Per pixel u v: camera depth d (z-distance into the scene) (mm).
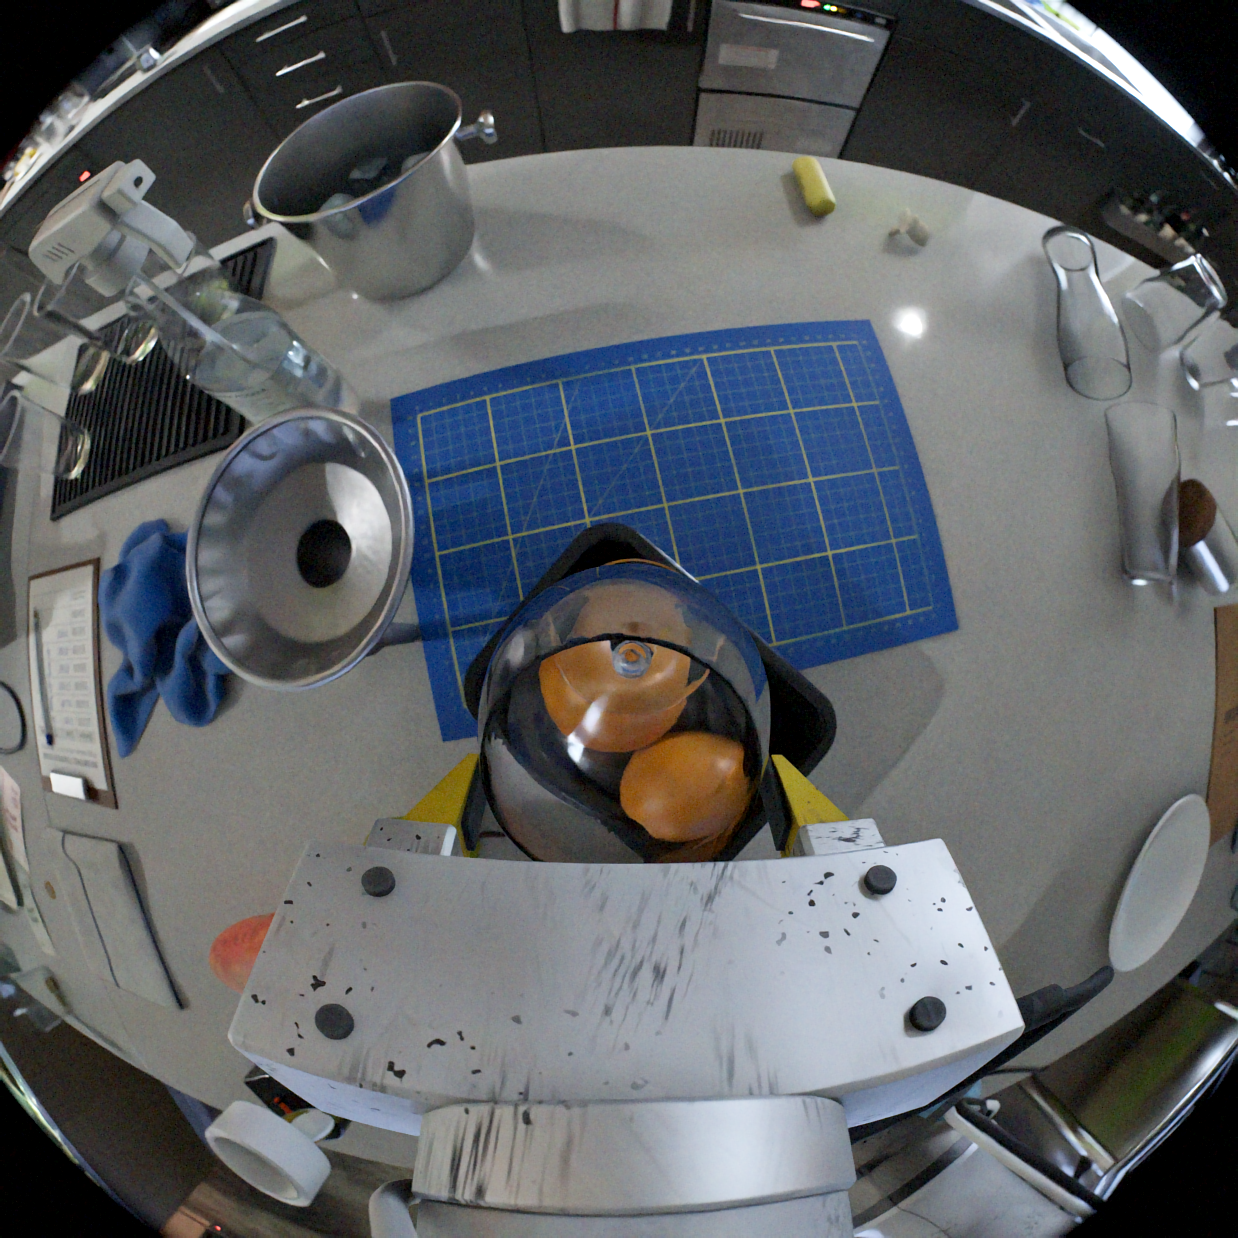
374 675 366
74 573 371
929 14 551
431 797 126
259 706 367
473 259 378
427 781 363
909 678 361
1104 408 367
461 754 364
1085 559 362
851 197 377
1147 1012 713
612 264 376
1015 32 471
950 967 69
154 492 376
